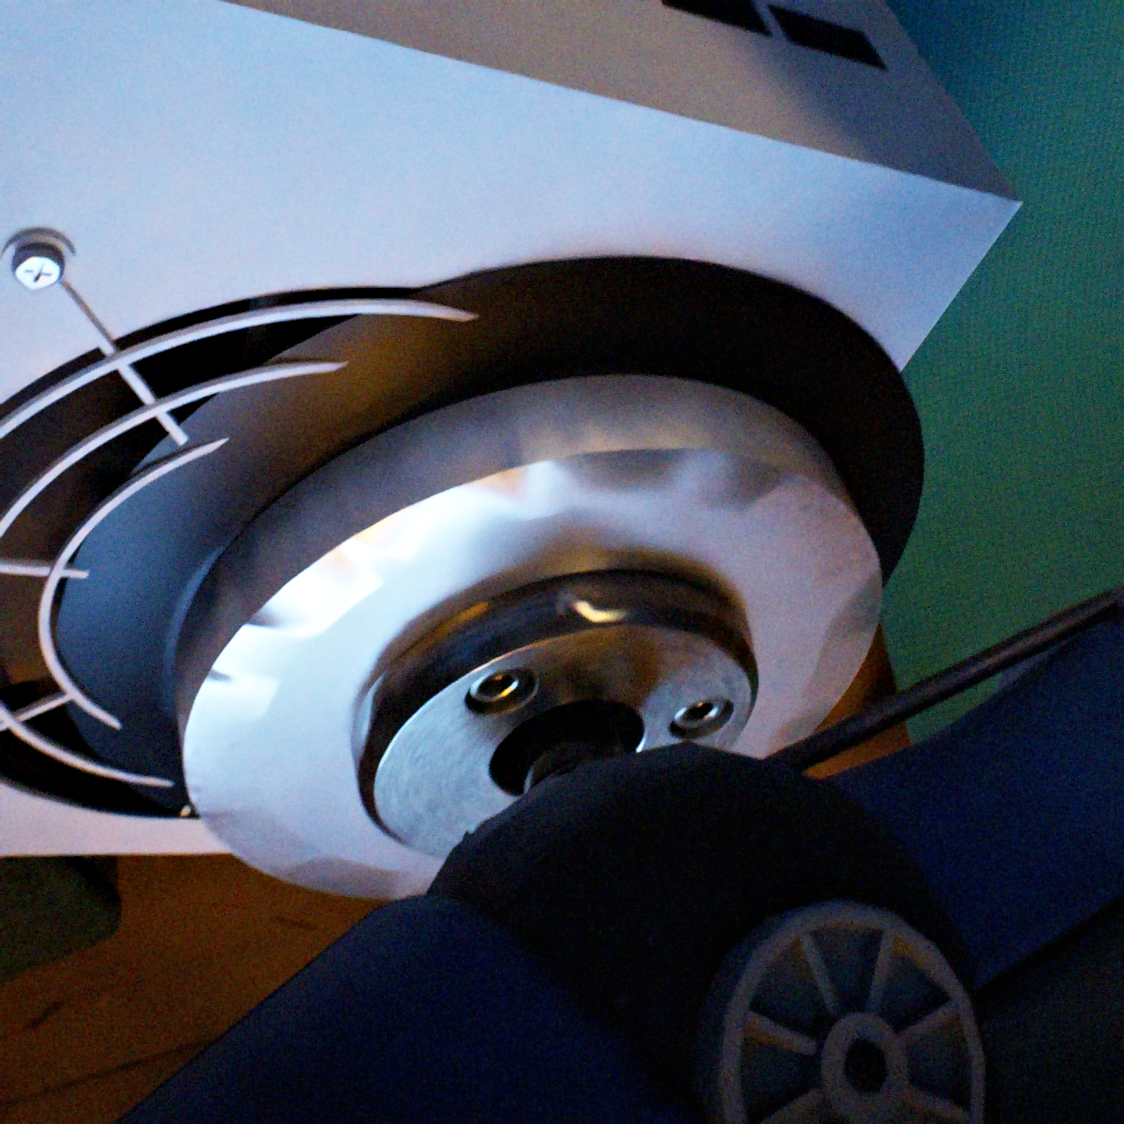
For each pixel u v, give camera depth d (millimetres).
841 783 117
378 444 231
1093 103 369
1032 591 417
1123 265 407
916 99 265
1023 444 417
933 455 411
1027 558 418
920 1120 94
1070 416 419
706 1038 91
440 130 212
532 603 237
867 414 270
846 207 243
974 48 348
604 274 235
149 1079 511
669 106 223
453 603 237
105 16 188
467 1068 88
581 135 219
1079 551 421
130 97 195
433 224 221
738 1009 90
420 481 225
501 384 235
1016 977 104
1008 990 104
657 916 96
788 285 249
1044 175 379
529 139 217
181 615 244
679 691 253
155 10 189
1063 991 105
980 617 414
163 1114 90
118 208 204
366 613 232
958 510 414
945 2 338
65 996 469
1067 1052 105
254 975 493
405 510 223
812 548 256
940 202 248
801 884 98
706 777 106
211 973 485
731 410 245
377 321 227
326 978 97
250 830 257
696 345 245
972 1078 95
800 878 99
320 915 483
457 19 214
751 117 232
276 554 229
